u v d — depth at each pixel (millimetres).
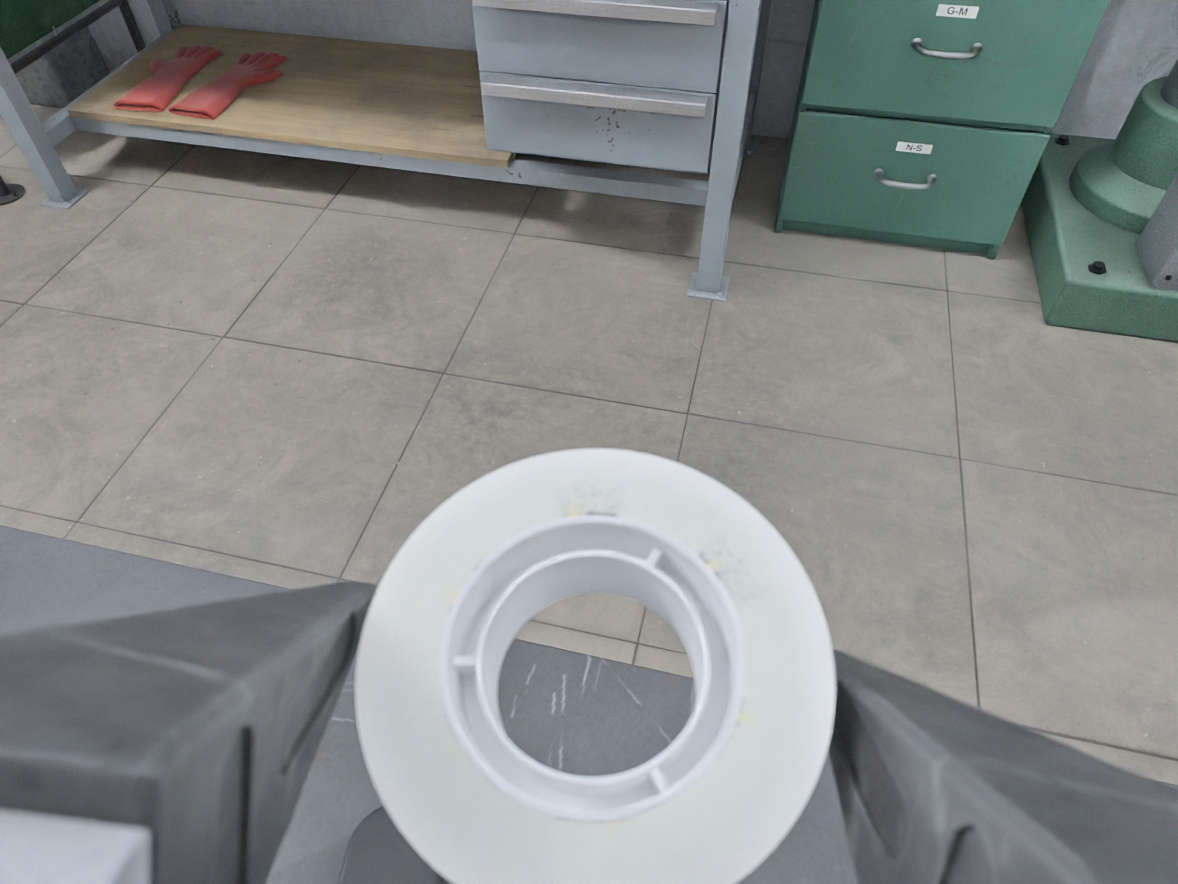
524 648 387
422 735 94
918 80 1625
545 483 110
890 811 84
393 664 98
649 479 109
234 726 64
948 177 1754
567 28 1469
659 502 107
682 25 1418
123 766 51
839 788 96
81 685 61
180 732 56
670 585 104
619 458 111
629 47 1468
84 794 51
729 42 1415
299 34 2390
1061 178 1885
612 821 88
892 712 86
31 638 70
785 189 1865
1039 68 1557
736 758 91
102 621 77
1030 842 60
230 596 408
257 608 90
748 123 1981
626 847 87
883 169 1775
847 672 101
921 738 79
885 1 1537
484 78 1560
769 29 2069
